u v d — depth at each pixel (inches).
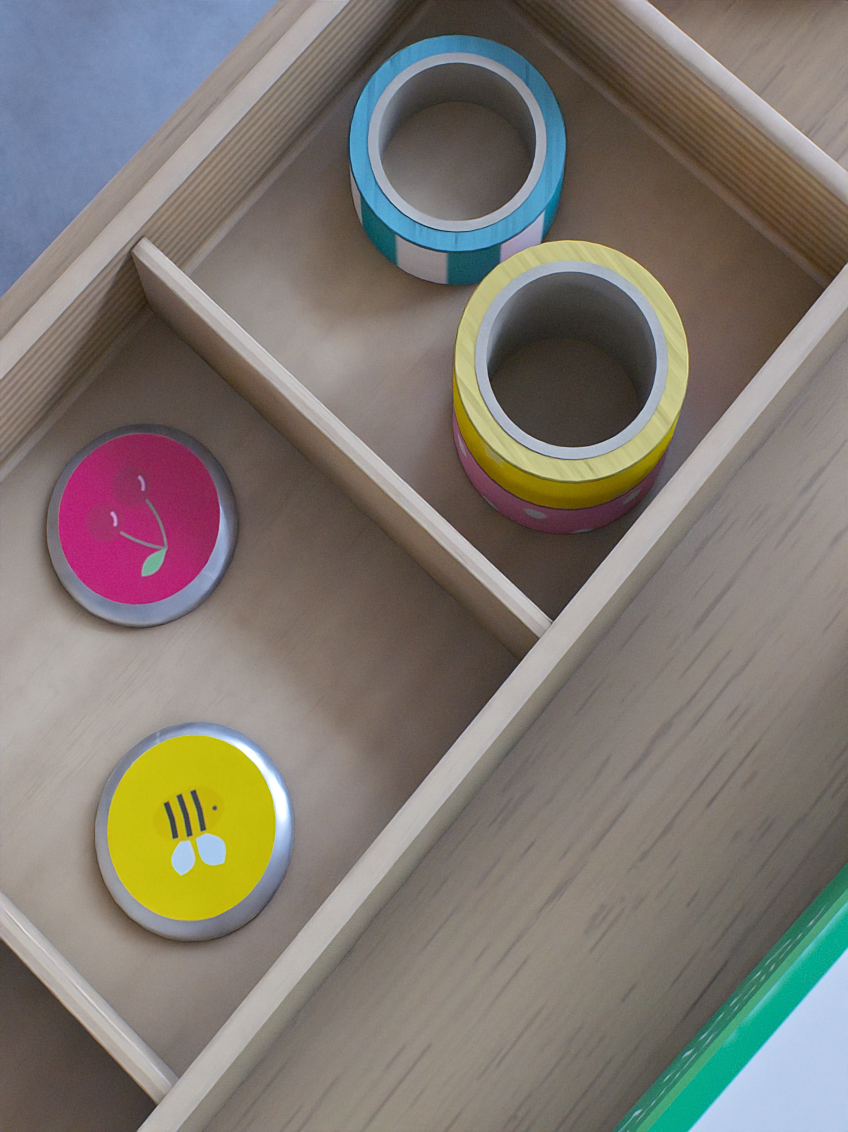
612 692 14.91
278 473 15.16
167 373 15.38
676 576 15.14
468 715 14.67
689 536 15.22
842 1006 11.99
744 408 14.02
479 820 14.66
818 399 15.50
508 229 15.04
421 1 16.08
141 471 14.98
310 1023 14.29
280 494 15.12
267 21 16.38
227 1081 13.36
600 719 14.86
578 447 15.20
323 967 13.72
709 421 15.25
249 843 14.25
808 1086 11.87
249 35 16.36
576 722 14.85
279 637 14.83
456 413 14.55
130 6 57.24
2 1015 14.13
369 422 15.26
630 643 15.00
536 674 13.53
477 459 14.47
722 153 15.31
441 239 15.02
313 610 14.88
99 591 14.74
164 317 15.31
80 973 14.20
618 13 14.93
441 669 14.76
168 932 14.17
